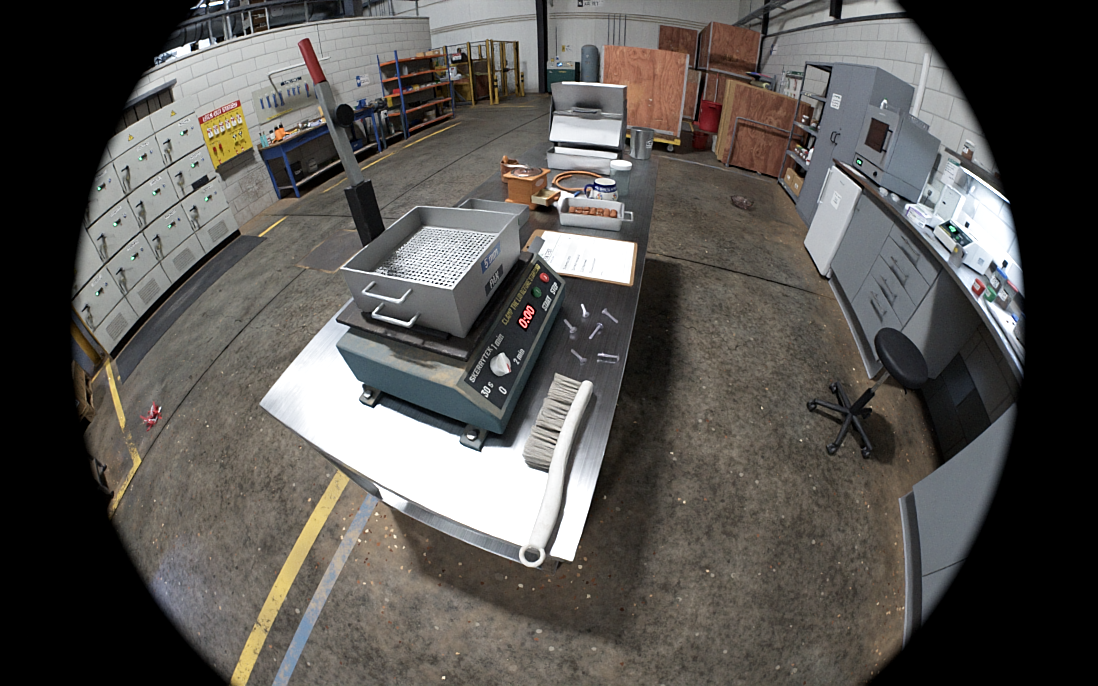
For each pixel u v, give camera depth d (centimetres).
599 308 78.6
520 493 48.5
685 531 104.7
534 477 50.5
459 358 49.4
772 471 117.3
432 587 91.5
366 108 429.1
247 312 199.8
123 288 162.5
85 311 114.3
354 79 438.0
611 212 109.9
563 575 96.3
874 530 86.1
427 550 101.3
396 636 76.5
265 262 253.2
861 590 69.6
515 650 76.8
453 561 99.1
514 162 137.6
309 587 83.2
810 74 305.6
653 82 373.4
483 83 887.5
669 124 409.4
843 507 98.4
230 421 132.0
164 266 213.6
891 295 128.5
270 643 61.1
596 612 86.2
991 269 74.8
